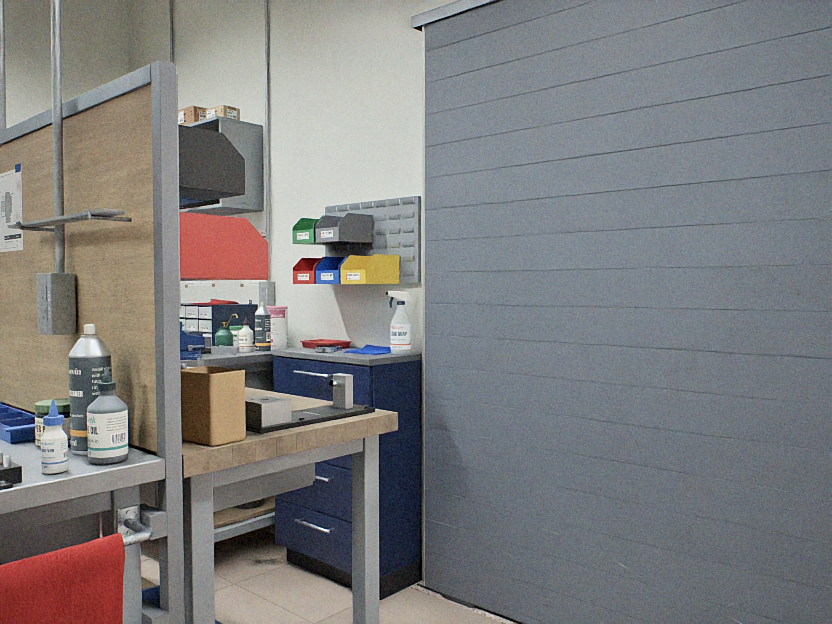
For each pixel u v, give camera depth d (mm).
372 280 2659
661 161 2008
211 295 3738
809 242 1758
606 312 2138
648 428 2059
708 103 1914
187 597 1221
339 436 1420
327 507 2690
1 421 1295
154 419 1165
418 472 2729
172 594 1147
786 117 1784
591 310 2171
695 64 1934
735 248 1879
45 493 993
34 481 996
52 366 1454
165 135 1117
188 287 3893
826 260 1734
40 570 929
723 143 1891
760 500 1855
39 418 1194
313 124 3132
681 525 2001
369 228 2851
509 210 2364
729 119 1878
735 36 1861
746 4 1839
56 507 1038
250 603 2566
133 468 1092
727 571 1918
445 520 2598
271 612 2495
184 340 2706
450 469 2574
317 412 1495
